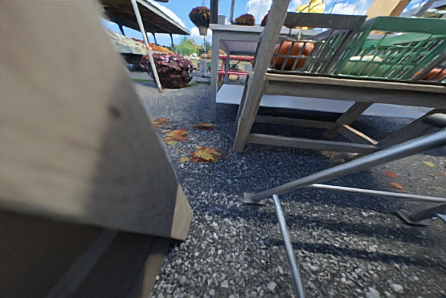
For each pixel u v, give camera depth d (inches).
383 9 23.90
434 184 24.27
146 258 8.54
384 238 15.65
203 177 22.26
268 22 11.71
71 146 2.12
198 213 16.68
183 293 10.93
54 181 1.98
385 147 23.36
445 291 12.04
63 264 3.47
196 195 19.15
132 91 3.16
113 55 2.53
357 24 12.66
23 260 2.69
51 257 3.17
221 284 11.47
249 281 11.82
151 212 5.26
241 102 32.11
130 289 7.35
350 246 14.71
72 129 2.09
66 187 2.15
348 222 17.07
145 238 7.71
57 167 1.99
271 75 15.81
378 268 13.08
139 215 4.44
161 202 6.05
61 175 2.05
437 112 18.18
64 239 3.39
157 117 44.29
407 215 17.86
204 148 29.05
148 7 142.01
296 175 23.83
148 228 5.25
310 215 17.46
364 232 16.11
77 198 2.35
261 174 23.69
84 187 2.44
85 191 2.47
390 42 18.01
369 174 25.59
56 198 2.04
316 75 17.00
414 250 14.76
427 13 148.94
